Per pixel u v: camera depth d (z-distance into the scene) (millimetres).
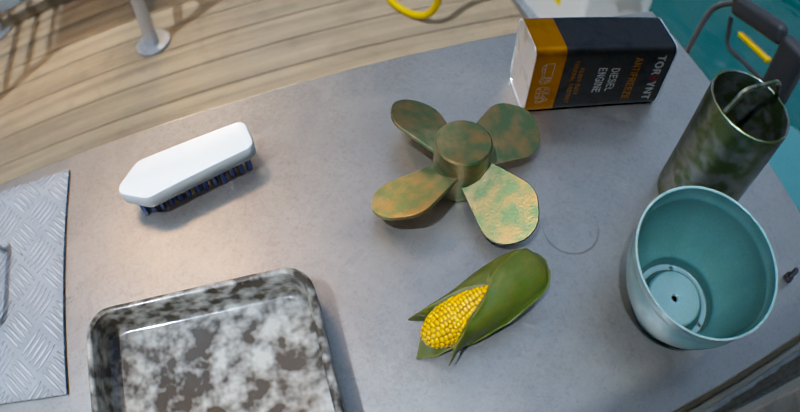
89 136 1720
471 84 727
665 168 629
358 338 559
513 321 567
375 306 576
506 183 598
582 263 599
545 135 686
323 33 1931
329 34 1928
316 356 541
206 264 599
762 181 656
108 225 623
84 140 1712
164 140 685
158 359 536
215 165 614
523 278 527
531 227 579
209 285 532
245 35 1937
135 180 602
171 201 630
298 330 555
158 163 613
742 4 826
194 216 629
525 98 684
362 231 619
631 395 524
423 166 662
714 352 543
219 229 621
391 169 659
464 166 579
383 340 558
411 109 660
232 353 541
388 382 537
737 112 566
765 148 479
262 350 544
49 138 1723
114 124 1742
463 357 549
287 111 705
